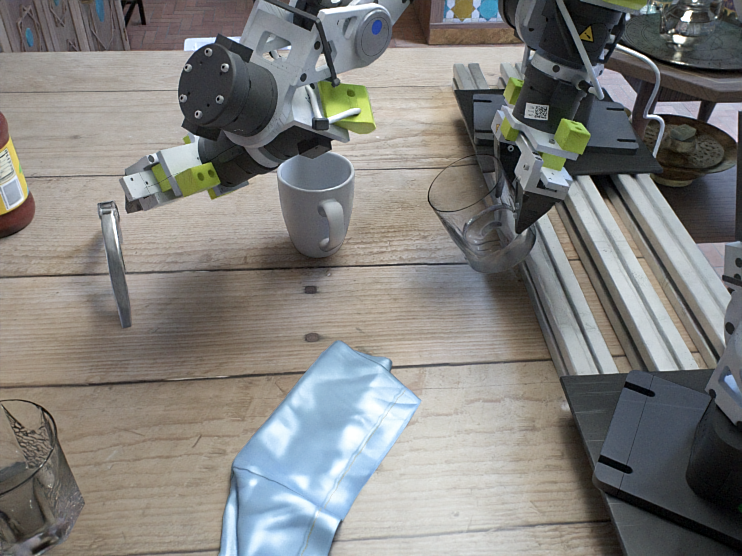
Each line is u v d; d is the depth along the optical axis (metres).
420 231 0.868
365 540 0.562
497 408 0.665
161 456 0.616
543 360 0.713
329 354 0.700
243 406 0.660
